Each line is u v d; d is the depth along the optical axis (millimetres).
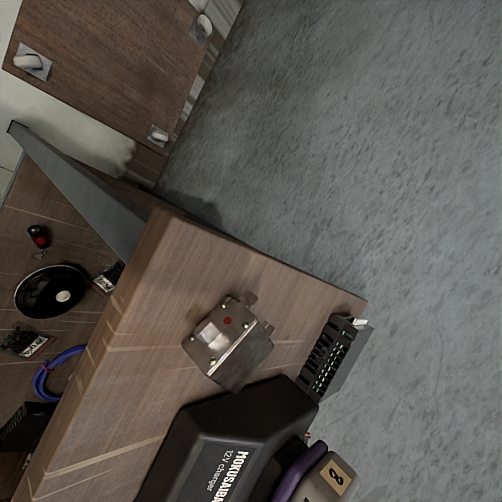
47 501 148
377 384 422
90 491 169
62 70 676
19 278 542
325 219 544
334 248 518
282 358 294
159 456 197
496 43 440
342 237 514
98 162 829
